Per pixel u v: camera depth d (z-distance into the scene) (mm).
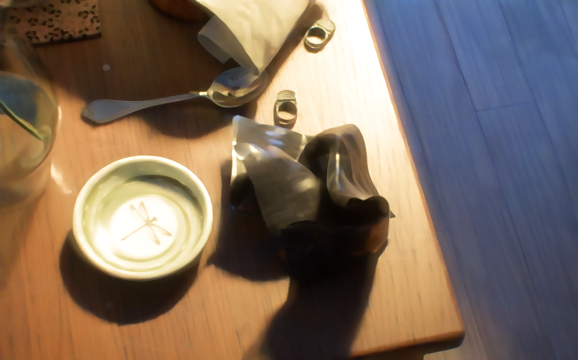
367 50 1039
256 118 1005
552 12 2224
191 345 912
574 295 1965
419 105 2124
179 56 1031
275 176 930
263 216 926
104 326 917
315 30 1044
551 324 1940
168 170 958
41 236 950
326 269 928
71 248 946
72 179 974
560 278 1978
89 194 946
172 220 950
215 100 1005
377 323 924
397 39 2187
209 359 907
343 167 927
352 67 1030
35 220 957
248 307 927
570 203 2042
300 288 936
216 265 943
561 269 1986
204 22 1041
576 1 2238
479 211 2031
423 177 2058
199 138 995
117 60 1028
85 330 915
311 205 935
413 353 927
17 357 904
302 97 1015
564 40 2196
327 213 935
